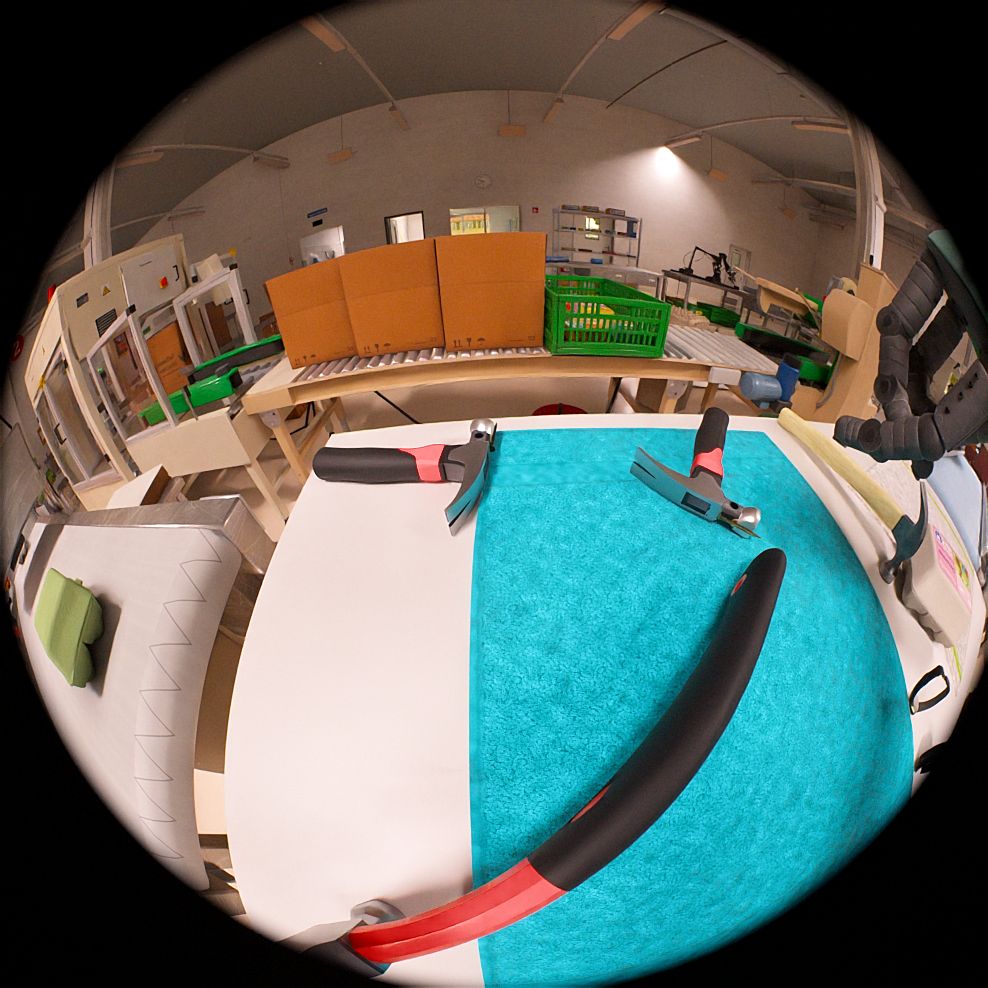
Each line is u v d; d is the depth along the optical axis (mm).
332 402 1516
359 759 113
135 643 100
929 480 238
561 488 254
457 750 123
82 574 117
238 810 62
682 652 151
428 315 928
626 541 213
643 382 1930
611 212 3681
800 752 80
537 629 170
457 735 129
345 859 62
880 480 247
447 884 60
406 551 217
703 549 203
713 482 220
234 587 277
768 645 141
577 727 127
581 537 217
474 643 164
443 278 797
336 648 161
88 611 71
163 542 175
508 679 149
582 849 52
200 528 193
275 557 209
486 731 128
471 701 140
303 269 760
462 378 997
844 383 787
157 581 145
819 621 142
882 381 60
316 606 181
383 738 124
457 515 223
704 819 73
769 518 219
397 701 141
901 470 263
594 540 215
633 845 72
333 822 80
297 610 178
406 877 61
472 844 80
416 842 80
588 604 180
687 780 66
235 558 211
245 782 81
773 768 81
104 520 190
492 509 239
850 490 242
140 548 165
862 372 692
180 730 85
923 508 99
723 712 82
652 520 226
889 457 61
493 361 972
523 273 807
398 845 77
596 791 100
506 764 114
